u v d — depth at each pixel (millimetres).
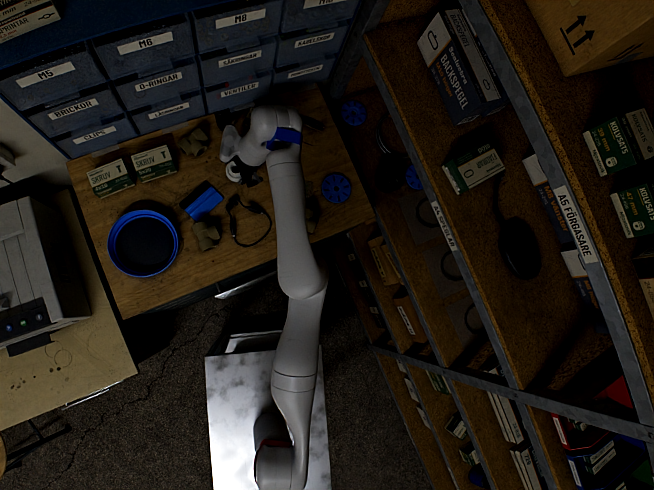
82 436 1681
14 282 928
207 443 1810
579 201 564
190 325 1869
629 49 539
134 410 1754
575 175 553
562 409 769
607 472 864
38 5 422
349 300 2071
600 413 669
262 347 1790
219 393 1042
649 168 598
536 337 912
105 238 994
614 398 916
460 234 900
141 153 998
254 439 945
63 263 1026
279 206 736
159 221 1030
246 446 1038
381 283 1599
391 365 1952
